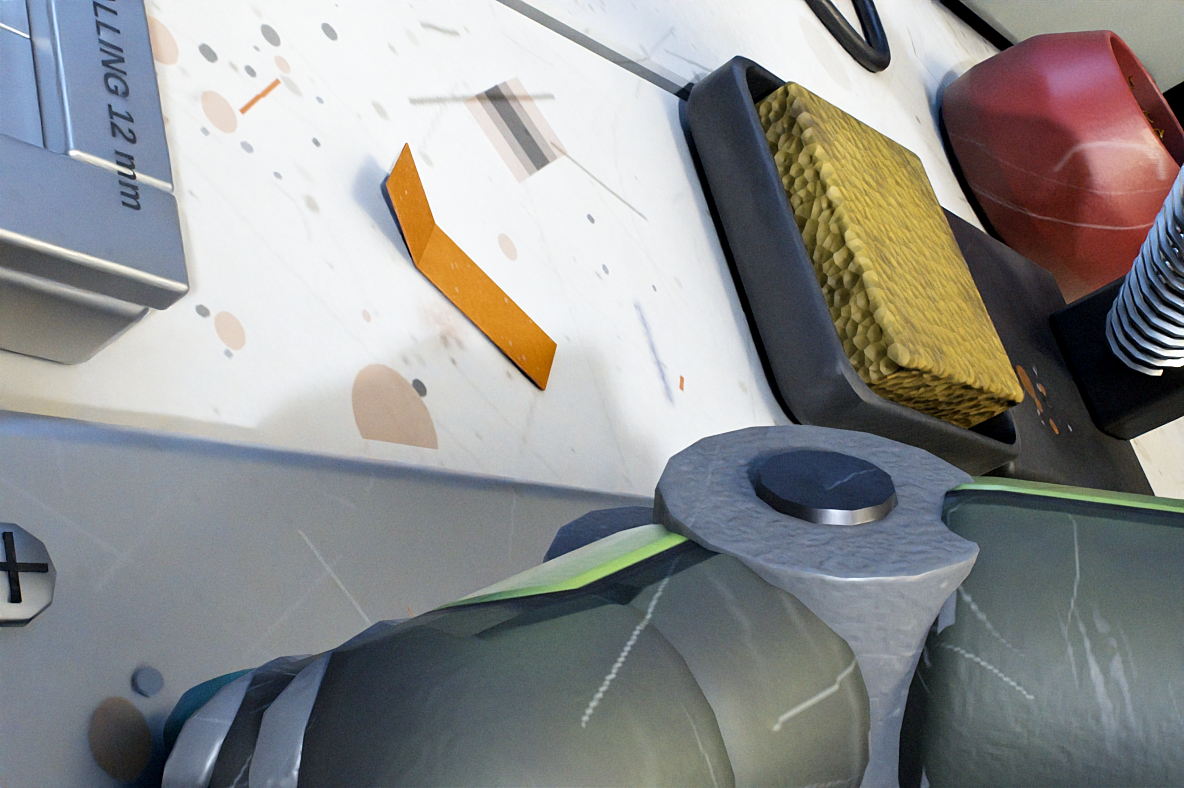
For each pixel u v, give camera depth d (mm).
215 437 131
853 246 250
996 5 482
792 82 263
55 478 114
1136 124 388
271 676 60
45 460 114
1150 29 527
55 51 130
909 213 280
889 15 429
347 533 135
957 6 505
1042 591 50
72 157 126
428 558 142
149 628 114
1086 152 387
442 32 219
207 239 158
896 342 243
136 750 108
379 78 199
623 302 223
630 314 223
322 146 182
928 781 51
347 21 200
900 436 255
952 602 51
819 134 260
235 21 180
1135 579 50
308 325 164
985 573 51
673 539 52
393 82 202
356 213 181
